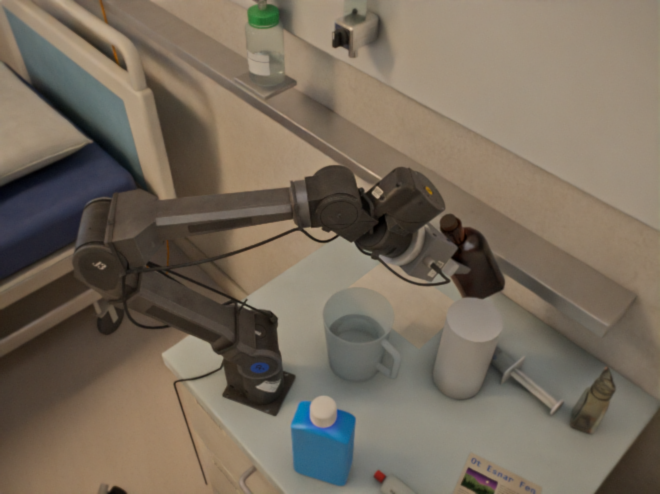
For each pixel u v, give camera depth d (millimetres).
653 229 832
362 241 746
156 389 1957
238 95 1309
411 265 777
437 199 719
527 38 750
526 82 782
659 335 912
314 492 869
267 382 915
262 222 693
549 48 735
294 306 1100
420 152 1101
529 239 982
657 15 627
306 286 1132
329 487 874
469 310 893
